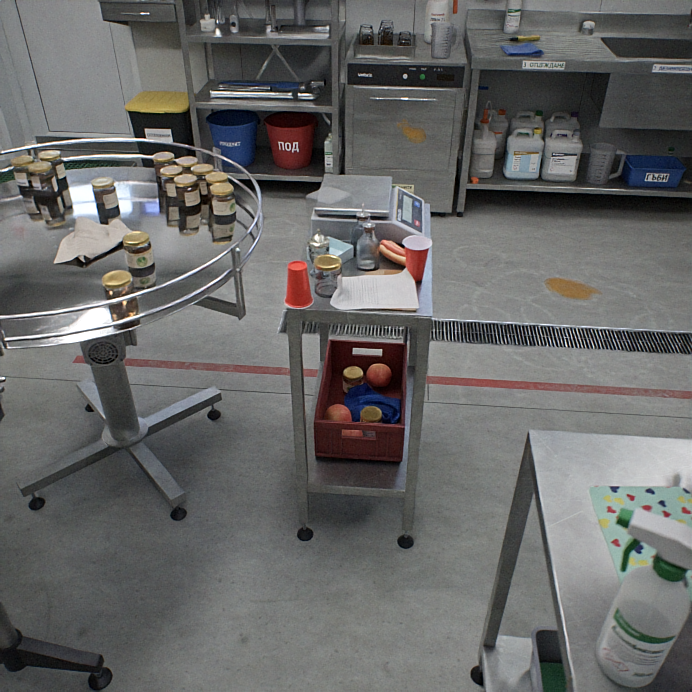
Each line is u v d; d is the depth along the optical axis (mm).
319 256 1611
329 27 3600
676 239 3671
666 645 814
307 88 3936
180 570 2008
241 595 1943
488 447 2417
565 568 1017
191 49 4003
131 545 2078
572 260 3484
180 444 2422
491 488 2266
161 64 4069
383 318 1583
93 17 4131
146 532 2116
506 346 2895
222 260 1768
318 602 1927
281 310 3106
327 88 3938
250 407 2580
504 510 2192
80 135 4570
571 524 1082
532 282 3311
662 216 3892
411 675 1761
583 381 2712
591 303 3165
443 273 3374
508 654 1630
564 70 3334
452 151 3613
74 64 4310
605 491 1135
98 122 4525
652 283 3309
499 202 4030
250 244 1837
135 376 2724
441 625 1872
